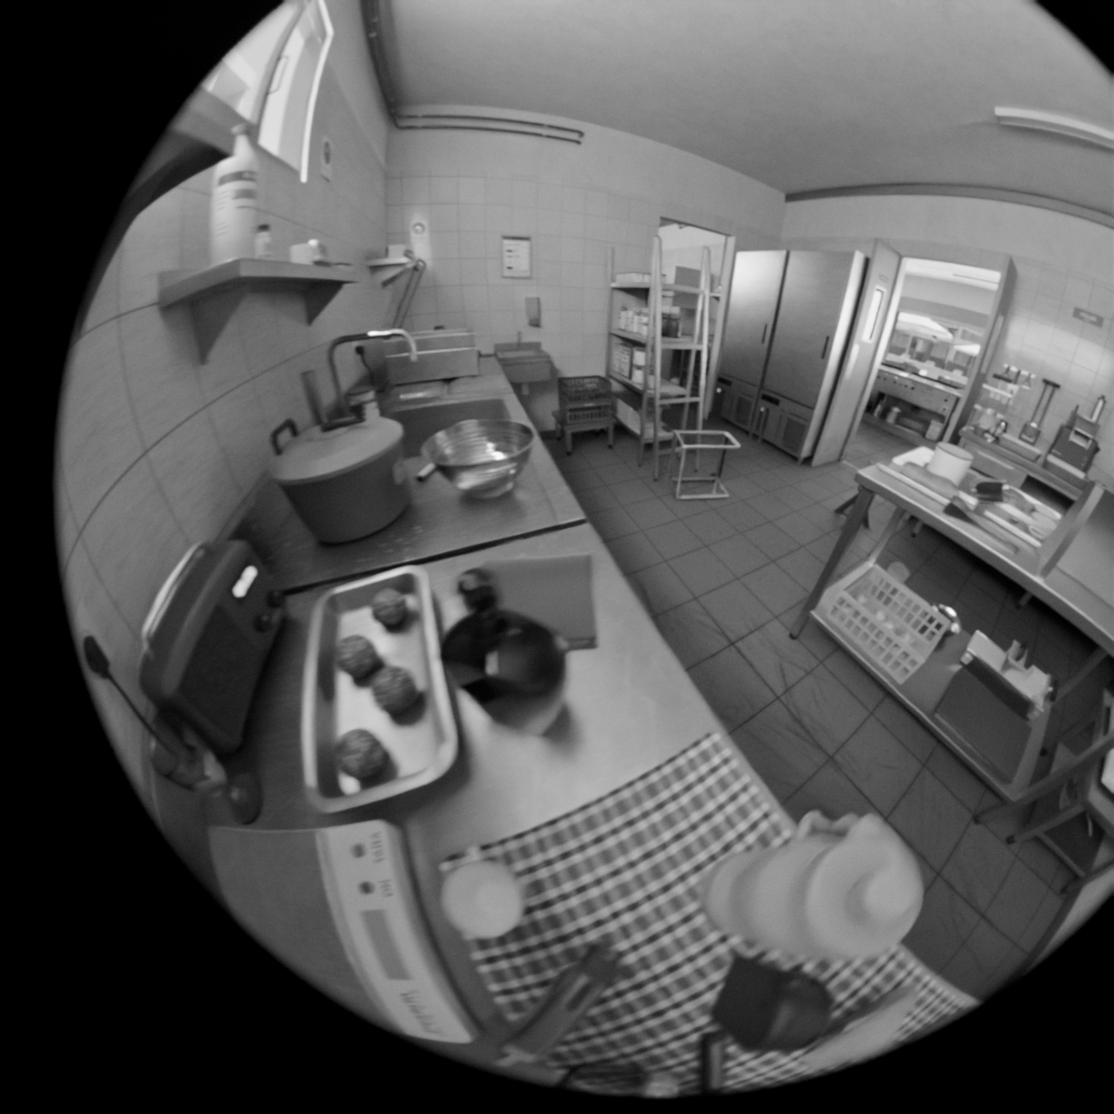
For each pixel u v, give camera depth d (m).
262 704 0.232
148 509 0.167
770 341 3.032
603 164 2.117
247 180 0.197
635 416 2.914
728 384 3.641
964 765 0.853
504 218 2.010
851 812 0.790
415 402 1.206
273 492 0.487
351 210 0.971
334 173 0.718
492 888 0.169
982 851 0.541
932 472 0.931
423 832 0.199
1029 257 1.429
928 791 0.802
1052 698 0.719
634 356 2.587
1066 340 1.386
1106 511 0.430
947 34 0.410
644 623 0.457
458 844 0.199
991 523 0.783
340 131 0.649
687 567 1.798
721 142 2.081
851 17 0.562
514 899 0.163
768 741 1.029
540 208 2.093
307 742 0.203
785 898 0.100
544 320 2.556
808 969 0.115
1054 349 1.480
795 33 0.771
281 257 0.514
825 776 0.909
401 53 0.718
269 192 0.377
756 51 0.966
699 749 0.312
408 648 0.366
